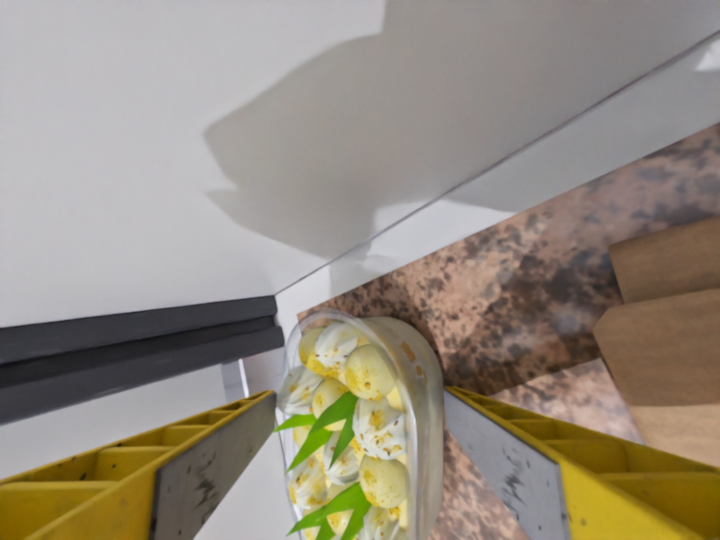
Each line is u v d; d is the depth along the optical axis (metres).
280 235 0.115
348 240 0.146
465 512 0.120
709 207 0.073
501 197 0.107
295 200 0.091
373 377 0.093
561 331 0.095
